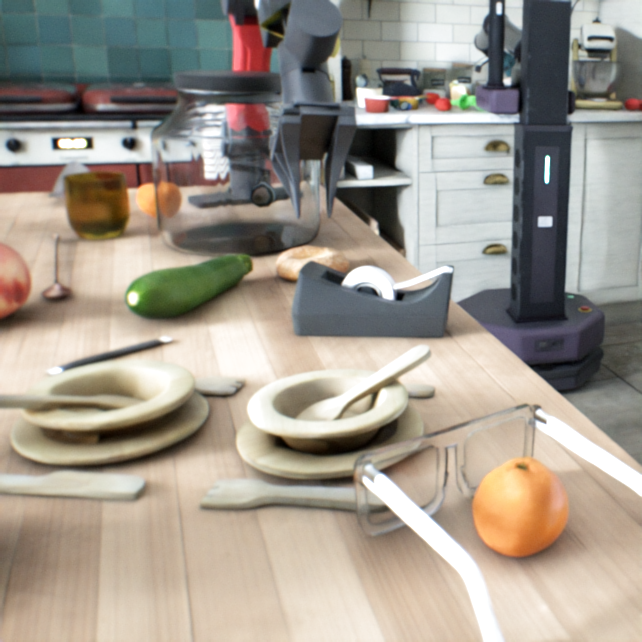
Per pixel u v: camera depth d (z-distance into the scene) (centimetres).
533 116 275.6
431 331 86.3
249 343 83.3
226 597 46.7
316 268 87.4
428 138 306.5
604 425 275.4
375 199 360.1
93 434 60.8
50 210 135.2
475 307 304.7
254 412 60.9
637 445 262.9
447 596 47.5
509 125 318.5
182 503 55.5
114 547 50.7
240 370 76.8
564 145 279.7
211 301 95.1
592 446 54.6
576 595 48.0
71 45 303.7
